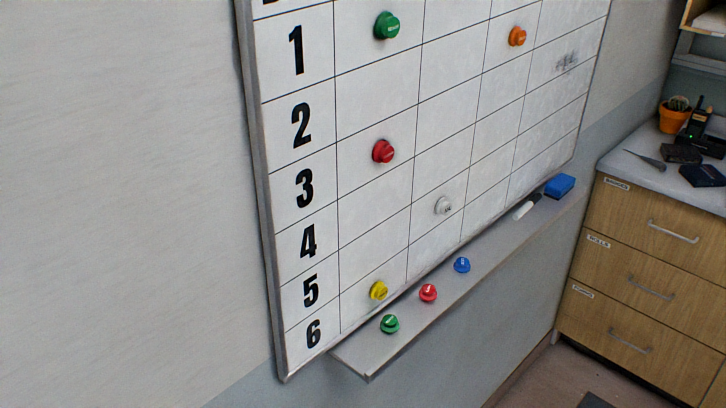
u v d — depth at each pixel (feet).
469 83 3.358
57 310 1.990
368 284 3.422
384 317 3.541
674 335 6.344
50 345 2.026
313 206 2.735
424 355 4.656
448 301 3.709
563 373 7.362
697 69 6.561
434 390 5.166
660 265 6.114
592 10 4.264
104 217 1.981
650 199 5.888
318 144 2.583
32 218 1.795
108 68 1.783
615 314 6.777
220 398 2.876
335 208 2.872
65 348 2.077
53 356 2.053
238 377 2.917
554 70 4.188
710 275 5.777
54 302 1.969
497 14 3.282
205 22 1.970
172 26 1.885
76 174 1.844
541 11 3.667
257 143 2.294
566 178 4.878
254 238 2.590
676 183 5.695
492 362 6.172
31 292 1.892
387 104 2.847
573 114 4.843
